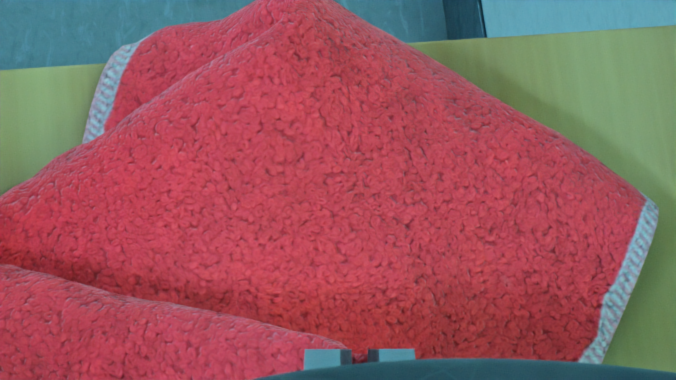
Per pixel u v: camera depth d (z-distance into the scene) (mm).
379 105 325
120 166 319
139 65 341
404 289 315
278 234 313
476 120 331
